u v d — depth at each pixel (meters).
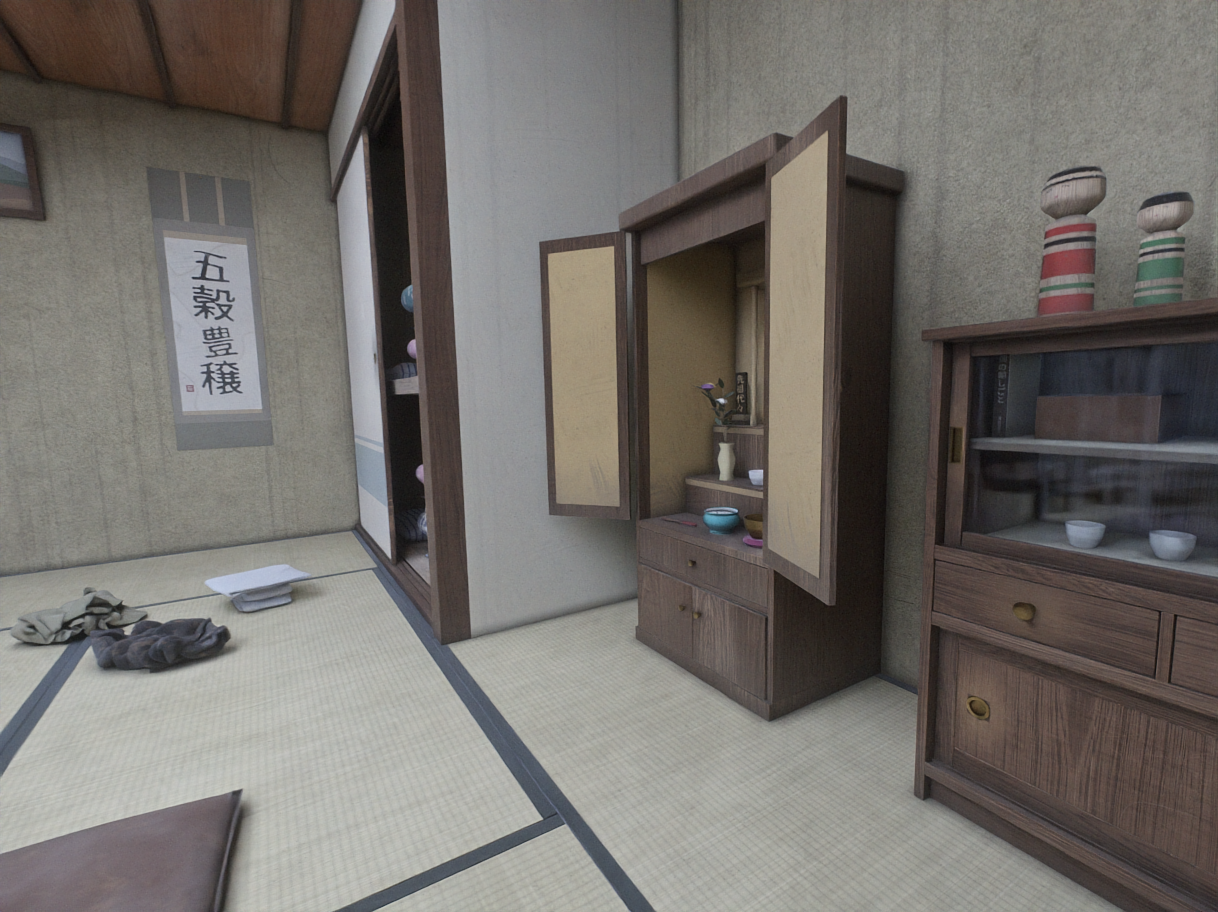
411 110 1.513
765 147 1.110
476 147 1.608
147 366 2.683
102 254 2.568
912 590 1.372
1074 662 0.795
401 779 1.094
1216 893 0.709
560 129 1.733
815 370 0.960
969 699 0.945
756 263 1.680
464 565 1.696
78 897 0.775
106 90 2.526
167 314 2.703
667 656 1.563
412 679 1.483
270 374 2.941
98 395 2.602
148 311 2.668
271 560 2.630
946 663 0.974
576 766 1.120
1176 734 0.731
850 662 1.388
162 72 2.361
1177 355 0.938
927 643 0.974
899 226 1.328
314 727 1.275
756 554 1.270
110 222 2.572
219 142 2.750
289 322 2.965
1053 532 1.031
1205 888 0.717
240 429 2.892
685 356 1.680
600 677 1.470
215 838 0.899
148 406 2.698
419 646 1.679
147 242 2.644
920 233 1.289
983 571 0.889
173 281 2.704
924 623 0.976
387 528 2.430
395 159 3.159
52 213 2.473
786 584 1.244
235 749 1.201
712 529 1.466
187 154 2.692
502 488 1.736
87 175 2.520
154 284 2.671
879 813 0.977
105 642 1.612
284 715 1.327
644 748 1.172
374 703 1.370
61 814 1.022
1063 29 1.040
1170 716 0.733
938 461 0.935
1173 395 0.854
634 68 1.846
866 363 1.321
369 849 0.925
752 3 1.643
